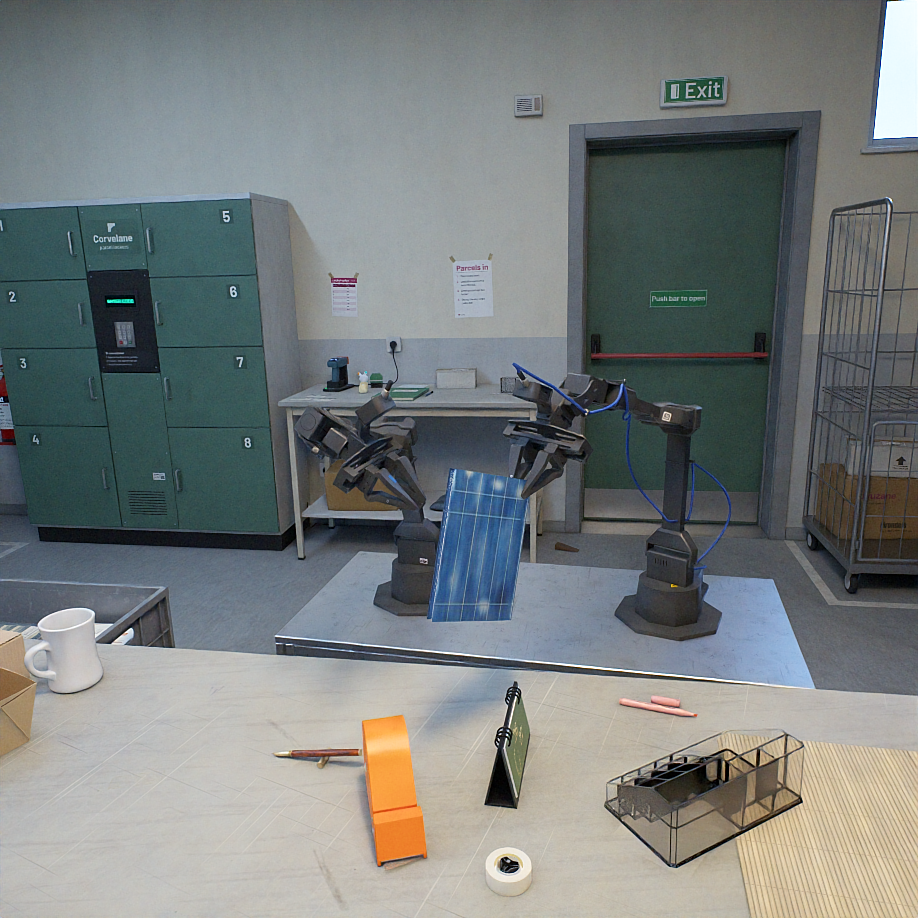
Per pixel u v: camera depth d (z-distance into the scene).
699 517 4.353
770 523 4.084
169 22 3.979
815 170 3.629
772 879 0.866
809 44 3.521
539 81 3.751
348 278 4.148
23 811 1.013
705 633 1.488
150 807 1.014
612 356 4.107
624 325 4.164
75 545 4.283
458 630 1.540
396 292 4.125
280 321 4.013
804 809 0.975
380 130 3.933
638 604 1.565
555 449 1.143
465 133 3.867
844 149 3.601
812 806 0.980
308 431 1.168
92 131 4.190
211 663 1.385
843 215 3.592
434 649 1.465
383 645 1.486
